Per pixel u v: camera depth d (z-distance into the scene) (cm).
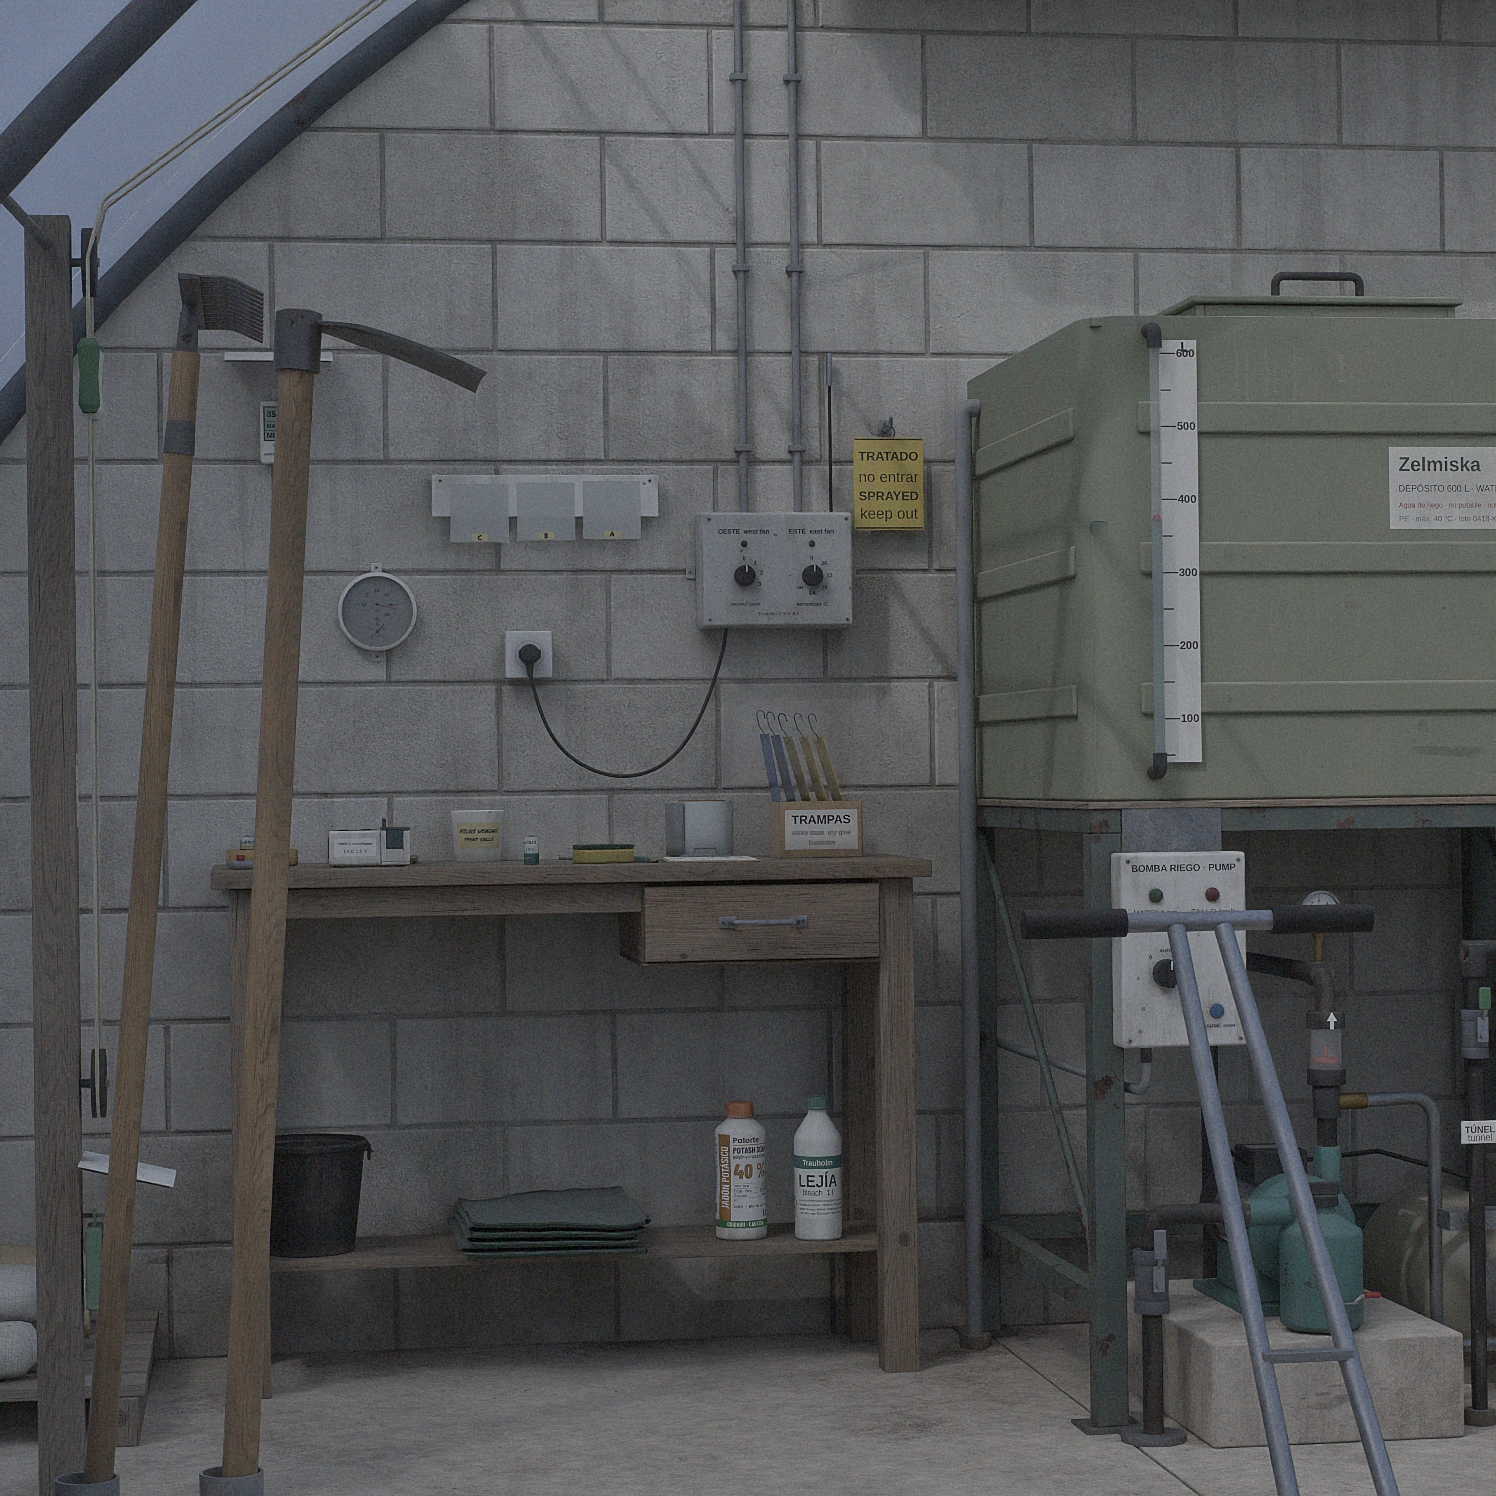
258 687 582.4
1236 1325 506.5
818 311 597.8
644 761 592.4
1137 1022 499.8
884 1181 556.3
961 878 580.1
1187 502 507.7
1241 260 610.1
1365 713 513.0
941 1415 519.3
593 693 591.1
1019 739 554.0
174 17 422.2
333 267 584.3
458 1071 586.9
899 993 557.0
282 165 583.1
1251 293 610.3
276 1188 549.5
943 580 600.9
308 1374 562.0
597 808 591.0
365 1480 476.6
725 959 550.7
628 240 592.7
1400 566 513.2
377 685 585.6
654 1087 592.2
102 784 577.6
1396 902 613.8
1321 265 612.4
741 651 595.2
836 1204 562.4
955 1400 531.5
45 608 439.1
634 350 592.7
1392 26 614.8
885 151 599.8
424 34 587.1
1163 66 607.9
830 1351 577.8
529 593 589.4
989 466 570.5
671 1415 522.0
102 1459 316.7
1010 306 603.3
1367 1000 612.8
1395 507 513.9
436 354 317.5
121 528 578.4
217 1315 580.1
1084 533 510.9
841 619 589.3
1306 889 611.6
